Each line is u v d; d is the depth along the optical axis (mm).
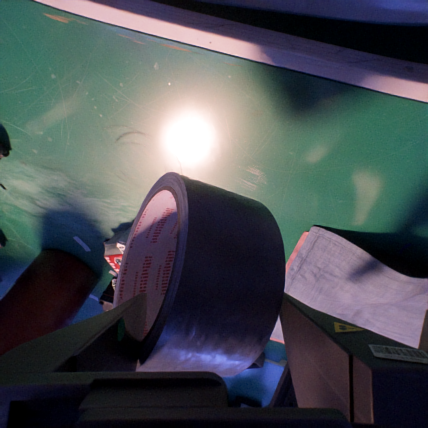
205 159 292
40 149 351
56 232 476
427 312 162
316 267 332
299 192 288
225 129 263
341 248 308
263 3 244
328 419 56
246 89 234
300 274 345
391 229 287
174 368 138
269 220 159
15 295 454
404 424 74
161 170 319
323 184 274
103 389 67
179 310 121
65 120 309
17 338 421
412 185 250
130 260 205
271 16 885
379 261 285
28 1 238
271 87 228
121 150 316
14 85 297
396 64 214
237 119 253
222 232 135
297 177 276
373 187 262
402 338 401
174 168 312
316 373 104
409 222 276
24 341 425
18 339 422
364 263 296
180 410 58
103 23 231
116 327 110
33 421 69
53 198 413
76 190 386
